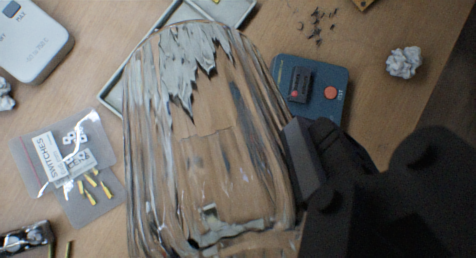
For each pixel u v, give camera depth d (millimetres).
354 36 426
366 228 71
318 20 421
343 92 401
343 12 425
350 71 425
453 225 53
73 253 382
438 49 440
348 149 95
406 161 65
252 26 410
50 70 375
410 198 62
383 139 430
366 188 79
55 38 359
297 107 393
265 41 412
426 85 438
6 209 374
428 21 439
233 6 404
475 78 1290
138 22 394
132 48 392
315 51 420
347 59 425
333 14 423
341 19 424
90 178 378
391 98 432
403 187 64
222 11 402
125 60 376
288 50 416
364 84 427
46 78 380
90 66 386
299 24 418
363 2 416
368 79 428
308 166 93
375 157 428
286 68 392
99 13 388
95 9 388
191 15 397
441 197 57
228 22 403
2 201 373
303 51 418
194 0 398
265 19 412
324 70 398
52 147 366
